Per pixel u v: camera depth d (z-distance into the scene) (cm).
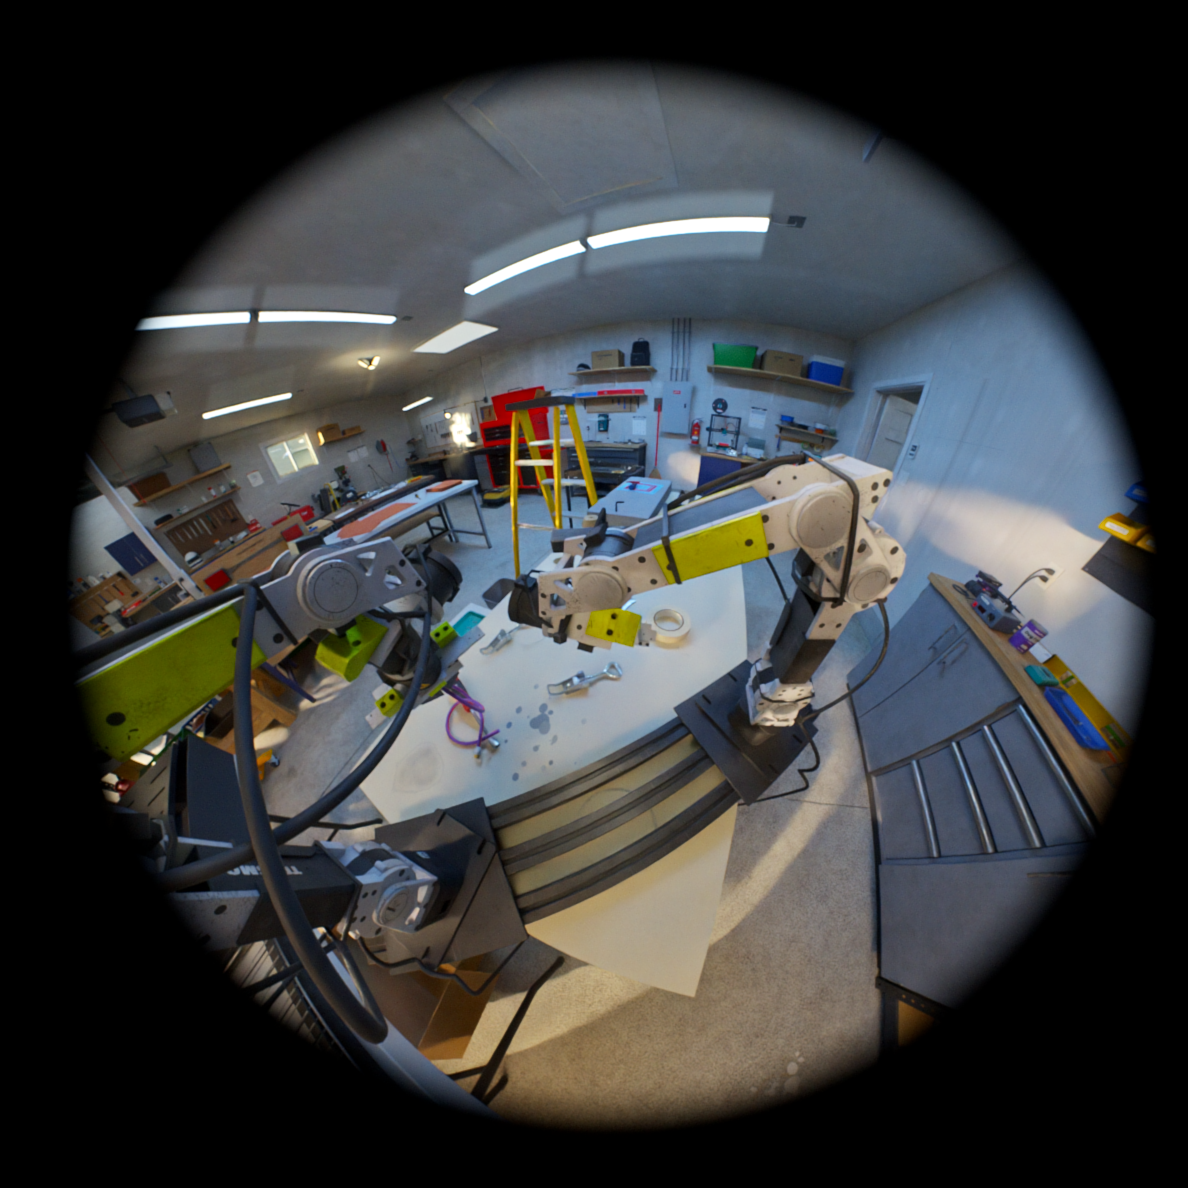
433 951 11.8
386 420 399.2
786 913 44.3
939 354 60.9
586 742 43.9
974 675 39.9
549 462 122.2
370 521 152.4
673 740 40.2
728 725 40.1
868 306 87.0
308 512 282.8
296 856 7.0
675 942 17.3
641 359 243.9
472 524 327.1
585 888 22.2
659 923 19.7
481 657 59.5
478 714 47.3
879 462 173.6
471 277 102.8
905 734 62.4
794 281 94.8
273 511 243.1
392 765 35.7
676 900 22.2
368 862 11.9
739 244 73.4
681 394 267.8
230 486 157.6
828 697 117.6
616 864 24.9
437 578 22.4
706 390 262.1
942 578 62.1
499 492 376.1
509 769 38.9
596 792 36.4
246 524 201.6
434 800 32.3
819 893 46.6
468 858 22.9
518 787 36.4
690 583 82.9
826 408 213.7
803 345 179.1
